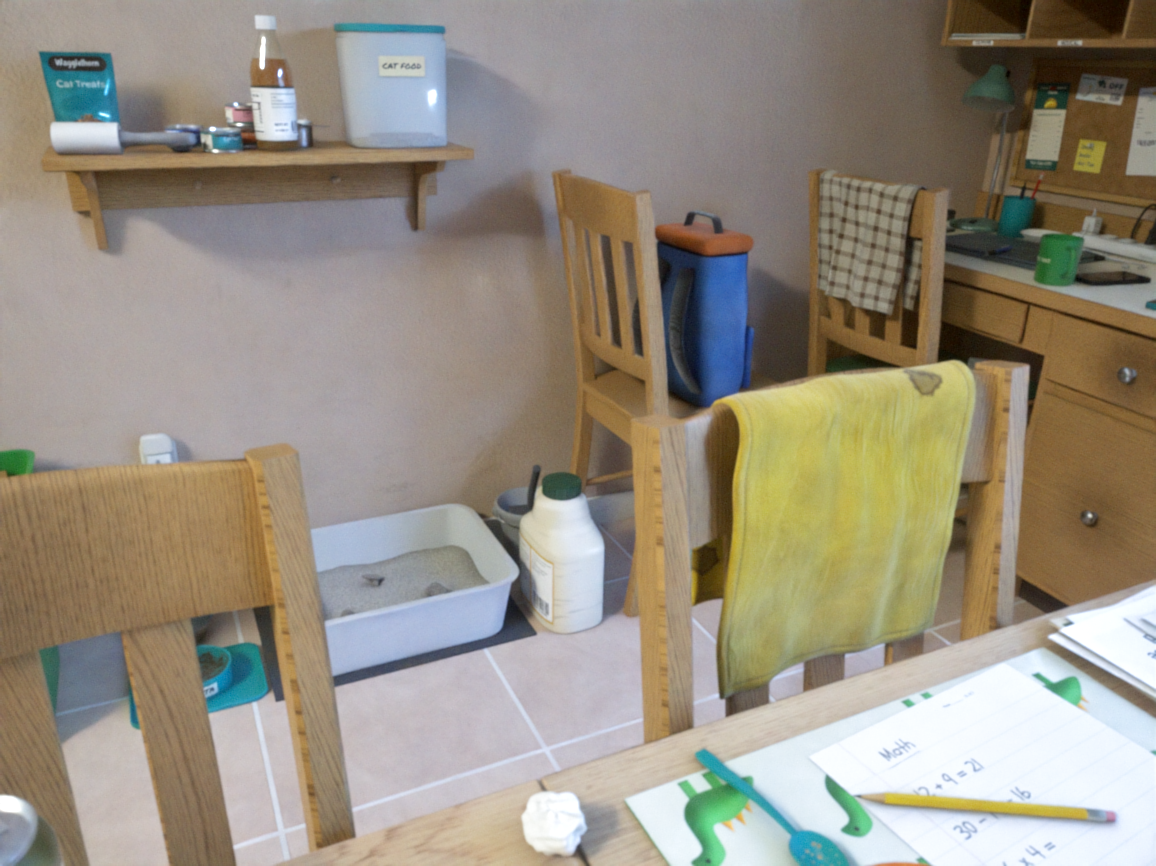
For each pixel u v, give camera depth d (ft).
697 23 6.991
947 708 2.282
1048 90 8.023
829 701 2.312
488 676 6.264
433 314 6.924
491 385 7.349
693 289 6.574
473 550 7.300
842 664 2.738
